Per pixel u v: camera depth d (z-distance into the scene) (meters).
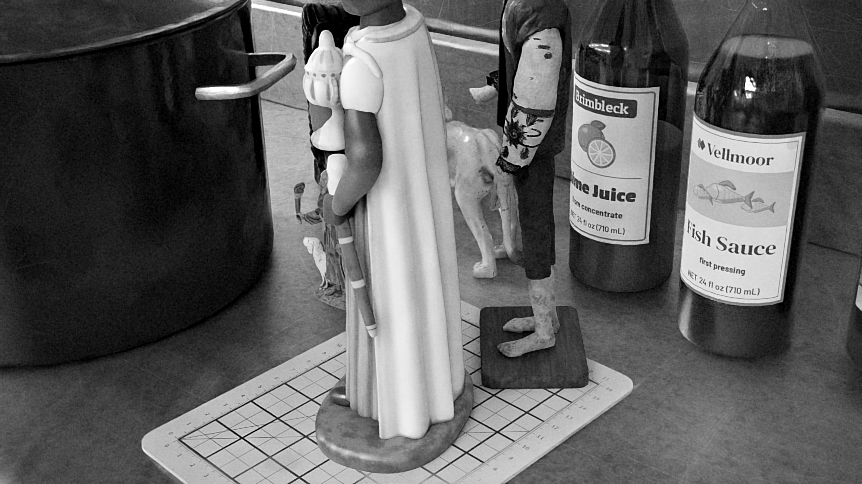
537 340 0.669
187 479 0.587
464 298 0.759
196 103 0.683
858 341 0.662
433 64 0.551
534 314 0.665
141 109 0.653
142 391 0.668
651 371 0.673
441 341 0.586
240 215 0.748
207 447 0.612
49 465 0.606
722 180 0.634
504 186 0.608
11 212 0.643
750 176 0.625
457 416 0.613
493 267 0.781
